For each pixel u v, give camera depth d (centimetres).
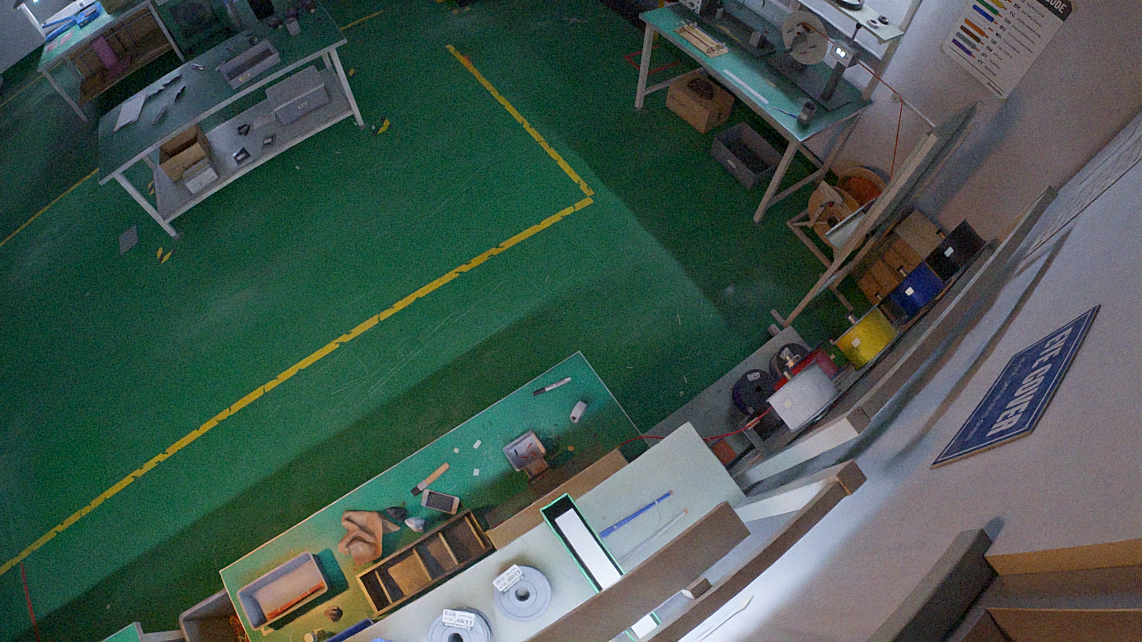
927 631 30.7
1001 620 28.1
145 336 267.1
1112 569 20.9
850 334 116.2
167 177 299.4
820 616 47.4
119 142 238.5
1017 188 198.1
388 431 248.0
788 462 102.5
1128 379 32.3
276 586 143.2
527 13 402.2
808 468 138.8
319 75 313.4
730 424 229.7
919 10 193.7
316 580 145.1
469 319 274.9
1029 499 33.5
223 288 282.1
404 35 389.9
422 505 157.1
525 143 330.2
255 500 229.4
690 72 343.1
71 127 365.1
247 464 237.2
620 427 170.2
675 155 327.9
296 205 309.0
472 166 321.2
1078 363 44.7
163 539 216.1
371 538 150.8
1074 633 21.6
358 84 361.4
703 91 321.0
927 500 52.8
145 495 225.4
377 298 279.7
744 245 298.2
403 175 318.4
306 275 286.0
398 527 151.6
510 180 316.1
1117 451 26.9
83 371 255.1
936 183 242.8
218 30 396.9
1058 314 63.7
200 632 154.8
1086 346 45.8
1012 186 200.2
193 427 244.0
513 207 306.9
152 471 231.5
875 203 176.0
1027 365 58.7
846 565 55.2
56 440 234.1
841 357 200.8
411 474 162.1
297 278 285.1
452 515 156.8
